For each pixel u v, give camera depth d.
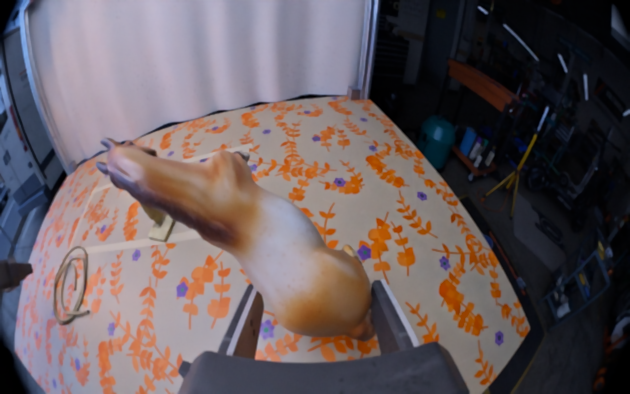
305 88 0.689
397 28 2.473
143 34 0.367
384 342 0.086
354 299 0.094
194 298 0.233
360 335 0.101
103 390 0.082
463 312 0.218
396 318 0.083
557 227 1.118
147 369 0.145
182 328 0.201
